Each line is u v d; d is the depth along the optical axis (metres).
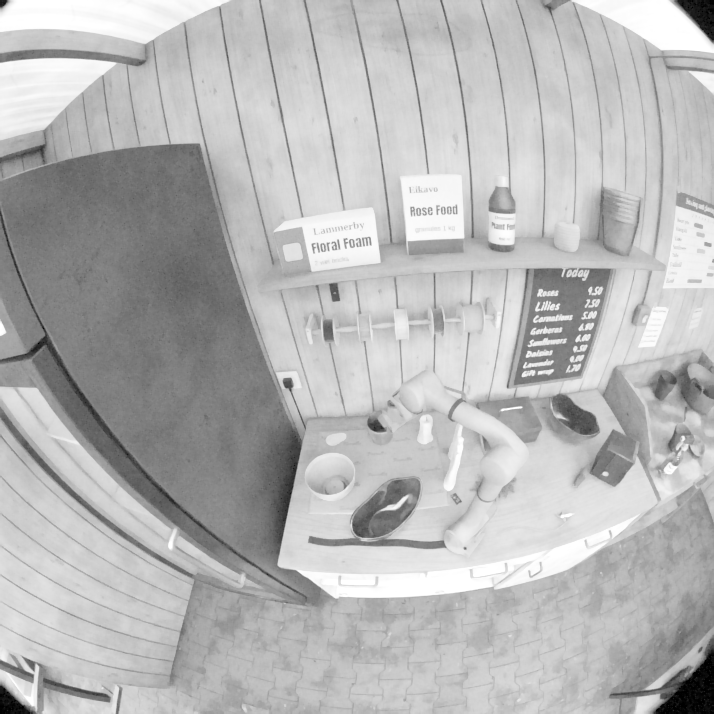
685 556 0.582
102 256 0.370
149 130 0.623
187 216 0.608
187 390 0.593
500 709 0.479
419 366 1.046
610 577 0.853
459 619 1.029
